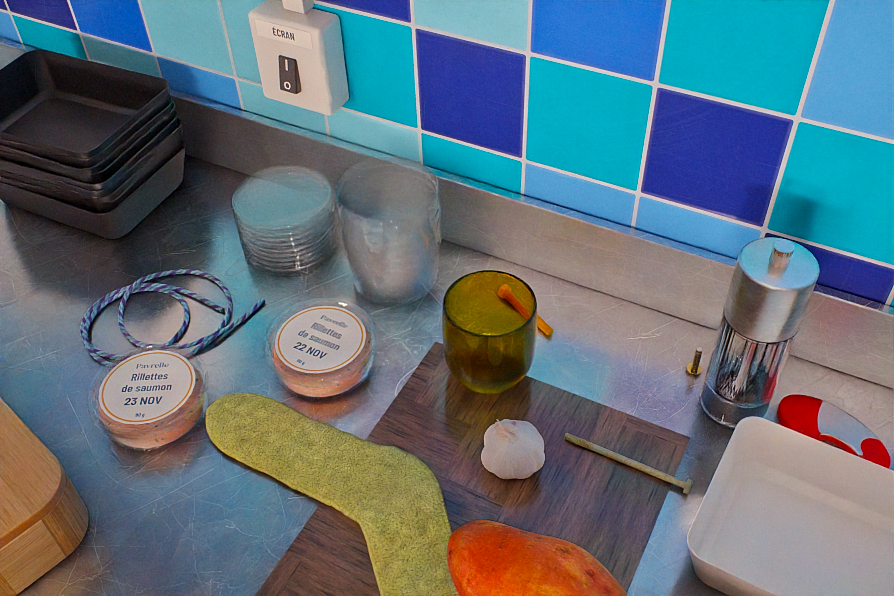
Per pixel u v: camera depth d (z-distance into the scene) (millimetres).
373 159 882
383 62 811
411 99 825
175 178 964
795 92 645
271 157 955
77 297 866
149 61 968
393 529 661
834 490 683
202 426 754
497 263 885
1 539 612
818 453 675
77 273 890
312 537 676
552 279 867
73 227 940
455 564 586
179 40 923
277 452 723
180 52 935
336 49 809
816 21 605
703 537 659
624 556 658
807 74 632
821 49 616
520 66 743
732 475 699
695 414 749
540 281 865
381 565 650
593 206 805
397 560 652
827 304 737
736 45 643
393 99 835
